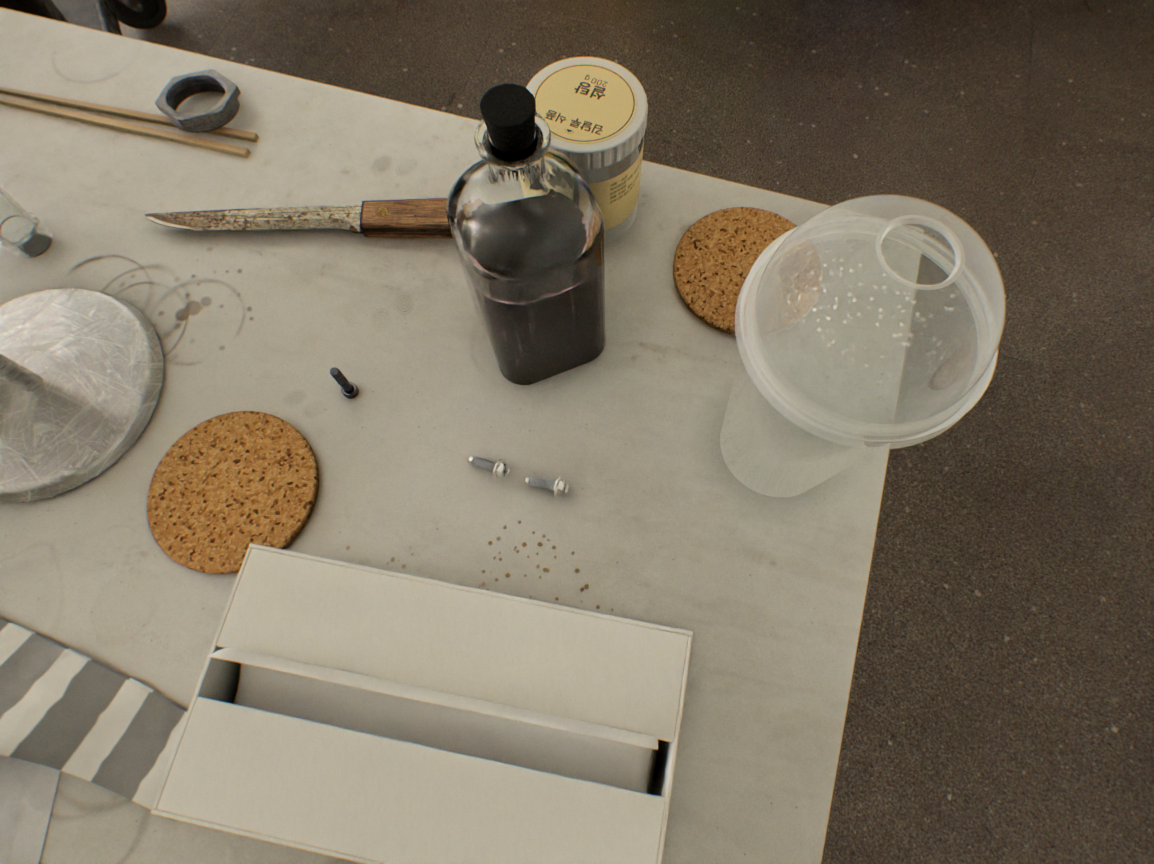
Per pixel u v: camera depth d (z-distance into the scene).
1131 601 1.105
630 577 0.387
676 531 0.396
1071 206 1.379
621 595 0.383
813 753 0.355
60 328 0.428
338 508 0.400
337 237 0.467
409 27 1.551
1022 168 1.413
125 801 0.346
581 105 0.388
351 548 0.392
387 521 0.398
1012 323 1.285
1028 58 1.521
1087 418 1.217
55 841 0.340
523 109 0.271
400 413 0.421
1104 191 1.393
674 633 0.309
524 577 0.386
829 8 1.574
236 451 0.406
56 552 0.391
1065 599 1.106
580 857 0.278
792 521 0.398
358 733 0.294
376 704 0.312
